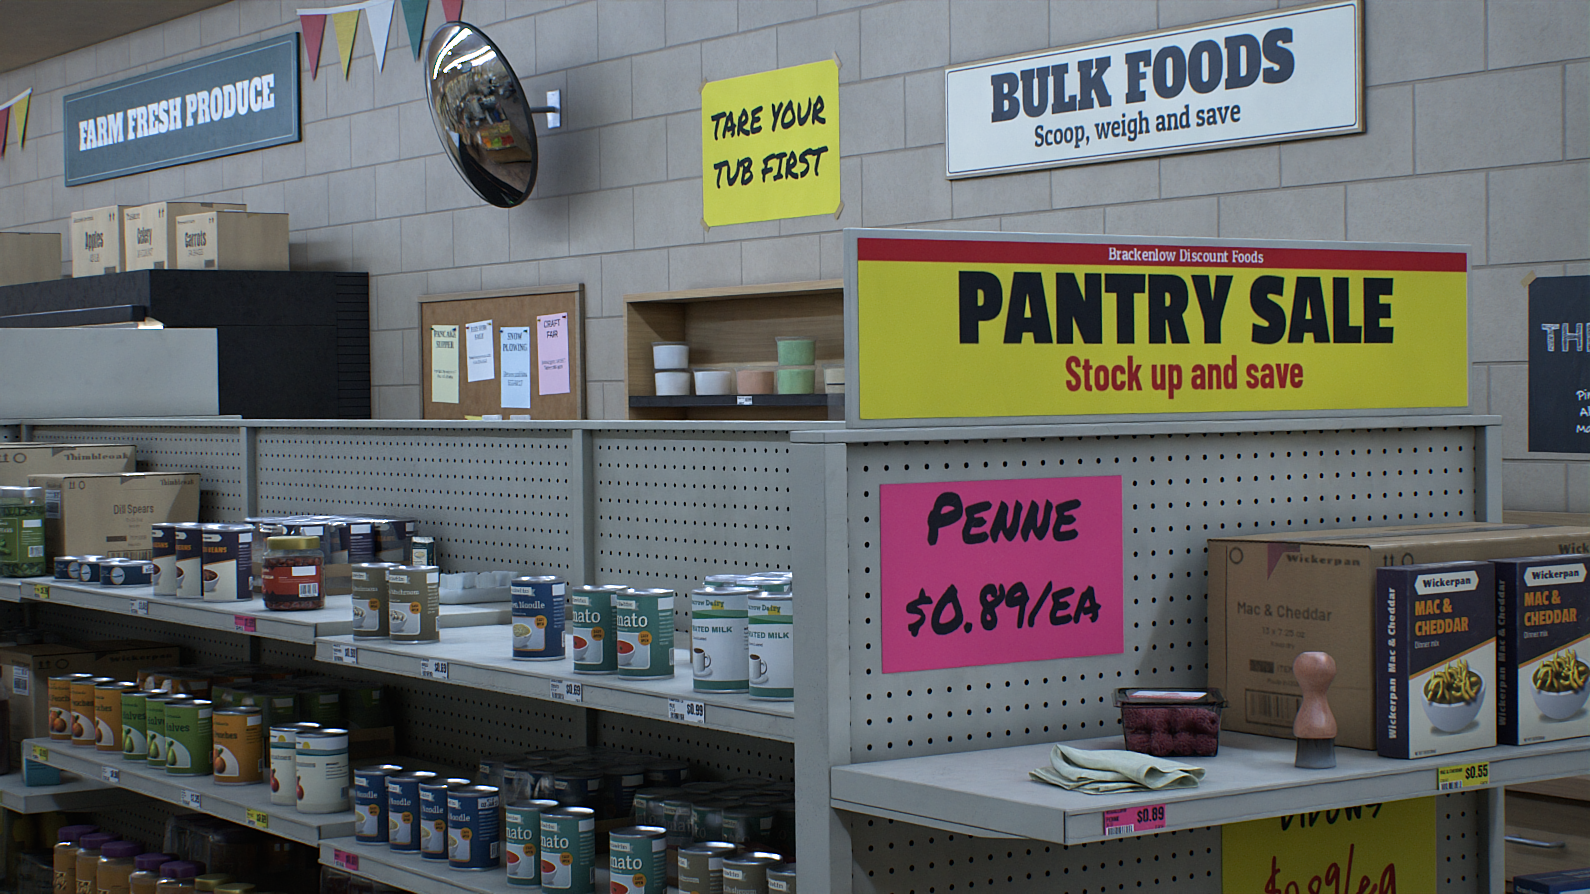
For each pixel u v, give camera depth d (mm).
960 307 2804
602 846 3651
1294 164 6229
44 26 11840
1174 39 6525
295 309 10020
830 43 7713
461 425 4319
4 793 4896
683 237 8376
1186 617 2997
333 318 10106
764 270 8016
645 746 3918
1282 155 6260
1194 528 3002
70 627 5859
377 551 4375
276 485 4954
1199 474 3006
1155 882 2977
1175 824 2485
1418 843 3206
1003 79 7060
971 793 2524
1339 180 6115
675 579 3840
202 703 4350
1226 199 6414
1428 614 2712
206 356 6323
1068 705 2905
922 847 2798
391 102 9993
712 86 8218
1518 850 4932
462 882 3449
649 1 8504
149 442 5458
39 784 4928
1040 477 2879
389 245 10035
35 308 10693
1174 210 6562
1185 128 6502
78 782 4969
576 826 3326
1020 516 2864
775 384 7948
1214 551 2953
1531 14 5656
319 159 10513
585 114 8844
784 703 2908
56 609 5928
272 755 3992
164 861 4453
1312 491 3103
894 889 2779
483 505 4303
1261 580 2889
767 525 3646
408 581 3652
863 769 2685
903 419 2766
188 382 6299
